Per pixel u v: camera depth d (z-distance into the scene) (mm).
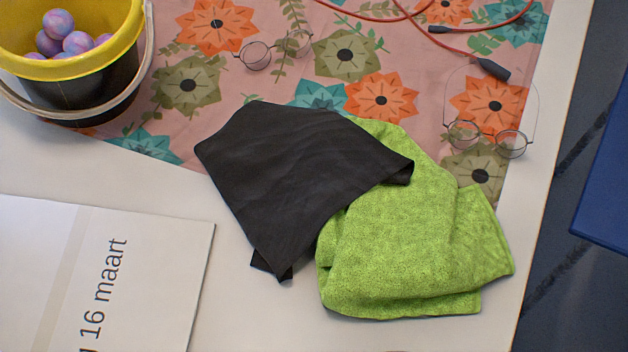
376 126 913
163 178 915
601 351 1588
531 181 921
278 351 810
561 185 1788
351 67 1003
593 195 1240
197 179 915
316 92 982
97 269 848
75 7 969
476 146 944
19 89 978
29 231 870
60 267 848
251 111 944
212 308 833
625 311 1633
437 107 973
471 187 910
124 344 805
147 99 972
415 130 955
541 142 950
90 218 880
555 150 944
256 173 897
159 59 1005
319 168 877
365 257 814
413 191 872
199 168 922
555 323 1617
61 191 904
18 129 947
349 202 847
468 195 902
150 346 805
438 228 834
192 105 968
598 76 1953
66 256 855
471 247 844
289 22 1041
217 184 899
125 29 846
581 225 1212
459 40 1029
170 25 1035
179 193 905
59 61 821
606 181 1253
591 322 1620
